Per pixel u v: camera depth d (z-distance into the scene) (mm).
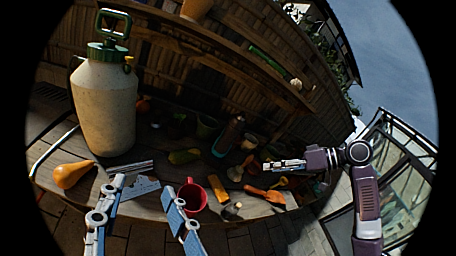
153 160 363
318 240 1243
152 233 635
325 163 227
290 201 553
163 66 586
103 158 251
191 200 326
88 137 195
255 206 431
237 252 810
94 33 309
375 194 132
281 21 510
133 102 262
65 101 251
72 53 303
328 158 235
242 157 662
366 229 118
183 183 364
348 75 4648
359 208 148
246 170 585
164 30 452
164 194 133
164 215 252
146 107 470
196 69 643
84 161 184
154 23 410
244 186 459
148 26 413
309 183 1729
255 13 464
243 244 898
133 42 439
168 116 585
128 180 260
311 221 1551
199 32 275
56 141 157
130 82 218
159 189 301
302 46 626
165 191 135
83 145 224
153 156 374
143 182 285
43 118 146
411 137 661
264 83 780
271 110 949
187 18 261
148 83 621
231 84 749
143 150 366
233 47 323
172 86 678
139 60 518
